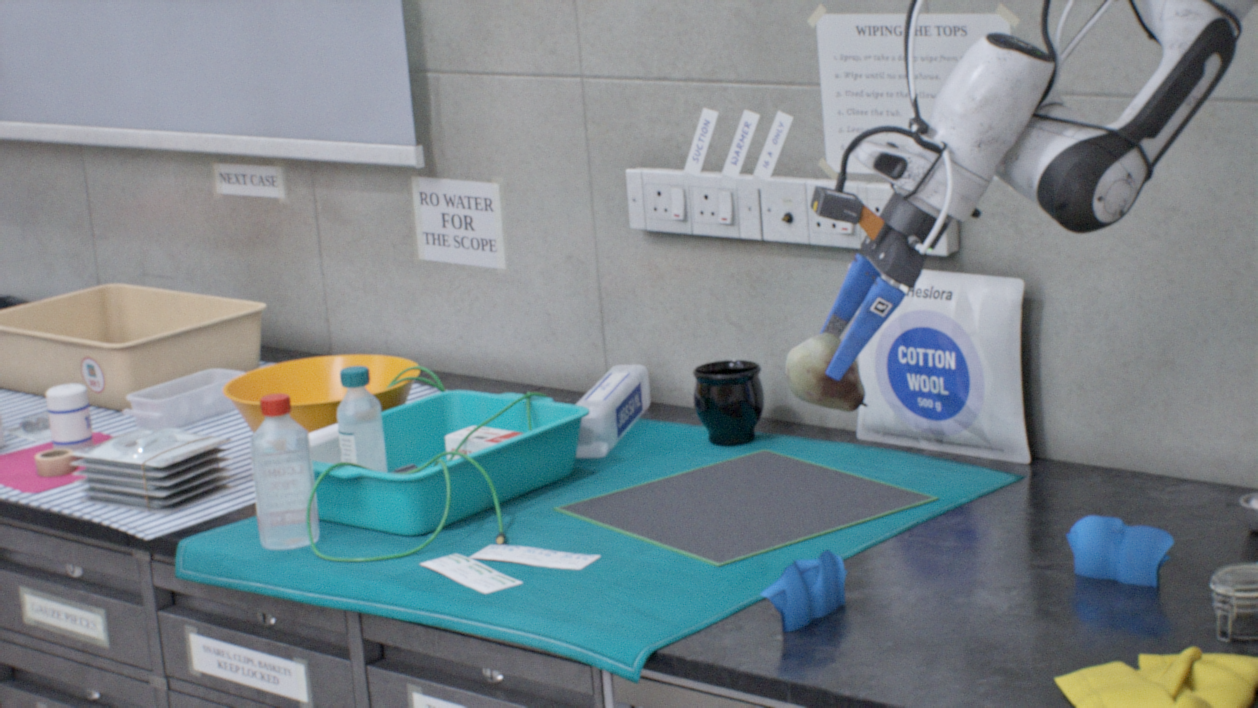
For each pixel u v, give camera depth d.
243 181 4.202
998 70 2.463
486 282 3.875
